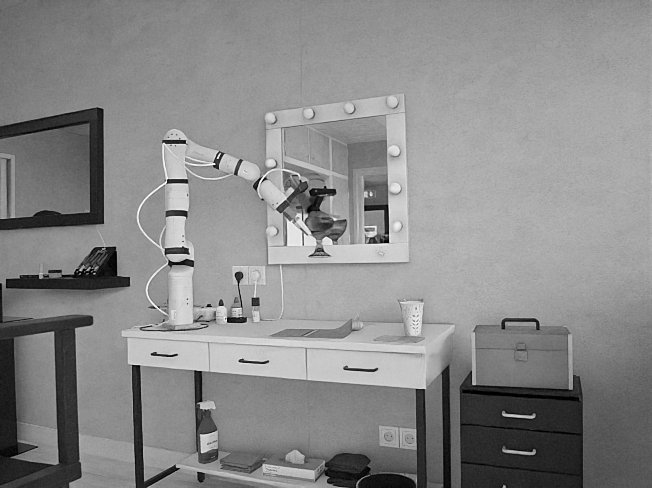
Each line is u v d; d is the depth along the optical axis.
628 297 1.822
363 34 2.213
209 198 2.512
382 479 1.858
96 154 2.740
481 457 1.694
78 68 2.861
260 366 1.840
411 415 2.125
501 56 1.994
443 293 2.078
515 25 1.974
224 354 1.898
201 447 2.263
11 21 3.092
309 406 2.302
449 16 2.072
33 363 2.989
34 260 2.987
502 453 1.668
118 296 2.733
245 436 2.428
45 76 2.965
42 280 2.605
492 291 2.005
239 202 2.446
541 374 1.663
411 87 2.132
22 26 3.051
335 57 2.262
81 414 2.838
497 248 1.999
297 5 2.335
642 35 1.805
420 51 2.118
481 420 1.695
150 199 2.652
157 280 2.632
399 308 2.147
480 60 2.025
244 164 2.099
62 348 0.783
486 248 2.015
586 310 1.876
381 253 2.121
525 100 1.960
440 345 1.841
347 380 1.713
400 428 2.133
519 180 1.969
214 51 2.507
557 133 1.916
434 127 2.095
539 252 1.940
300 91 2.327
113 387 2.746
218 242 2.490
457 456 2.051
